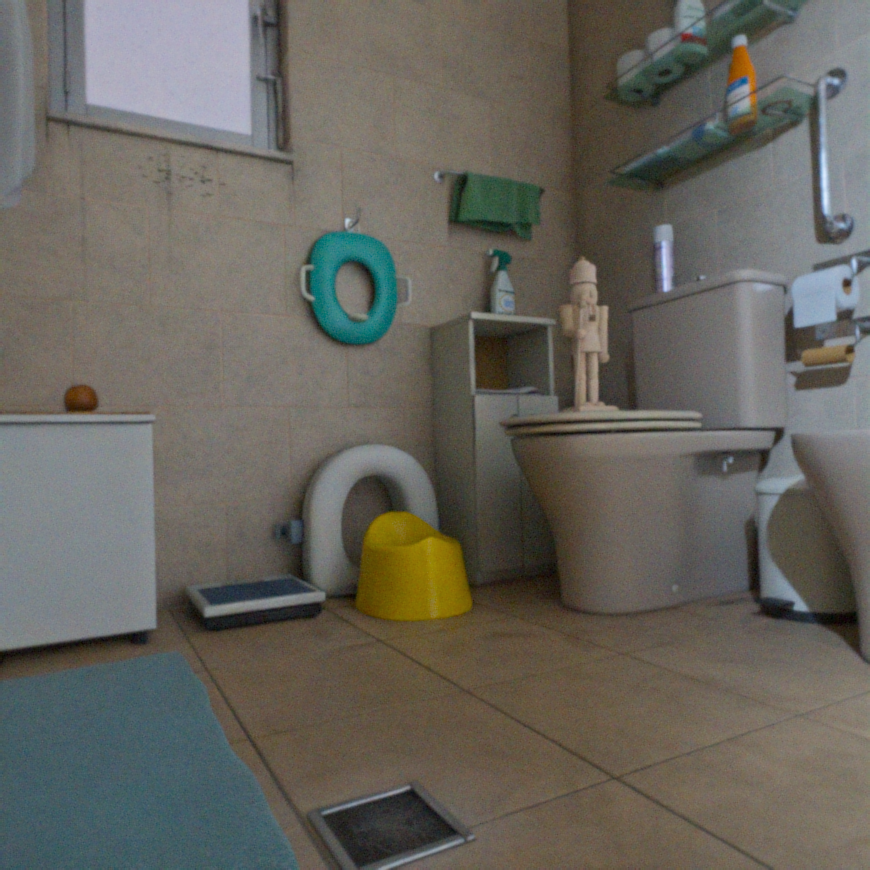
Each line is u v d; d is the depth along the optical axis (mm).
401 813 681
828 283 1450
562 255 2328
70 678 1139
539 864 594
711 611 1477
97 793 739
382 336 1960
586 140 2306
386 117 2027
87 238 1630
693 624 1375
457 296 2121
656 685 1030
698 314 1672
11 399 1543
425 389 2053
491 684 1063
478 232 2168
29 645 1257
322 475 1739
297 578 1724
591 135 2283
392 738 868
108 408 1637
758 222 1730
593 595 1477
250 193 1823
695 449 1478
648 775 749
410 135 2063
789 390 1662
